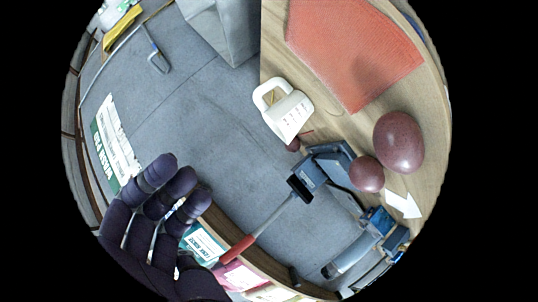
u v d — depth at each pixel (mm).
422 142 93
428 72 66
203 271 63
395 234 217
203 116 744
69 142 999
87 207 927
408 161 98
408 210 179
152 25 862
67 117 1025
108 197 668
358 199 435
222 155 715
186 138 729
